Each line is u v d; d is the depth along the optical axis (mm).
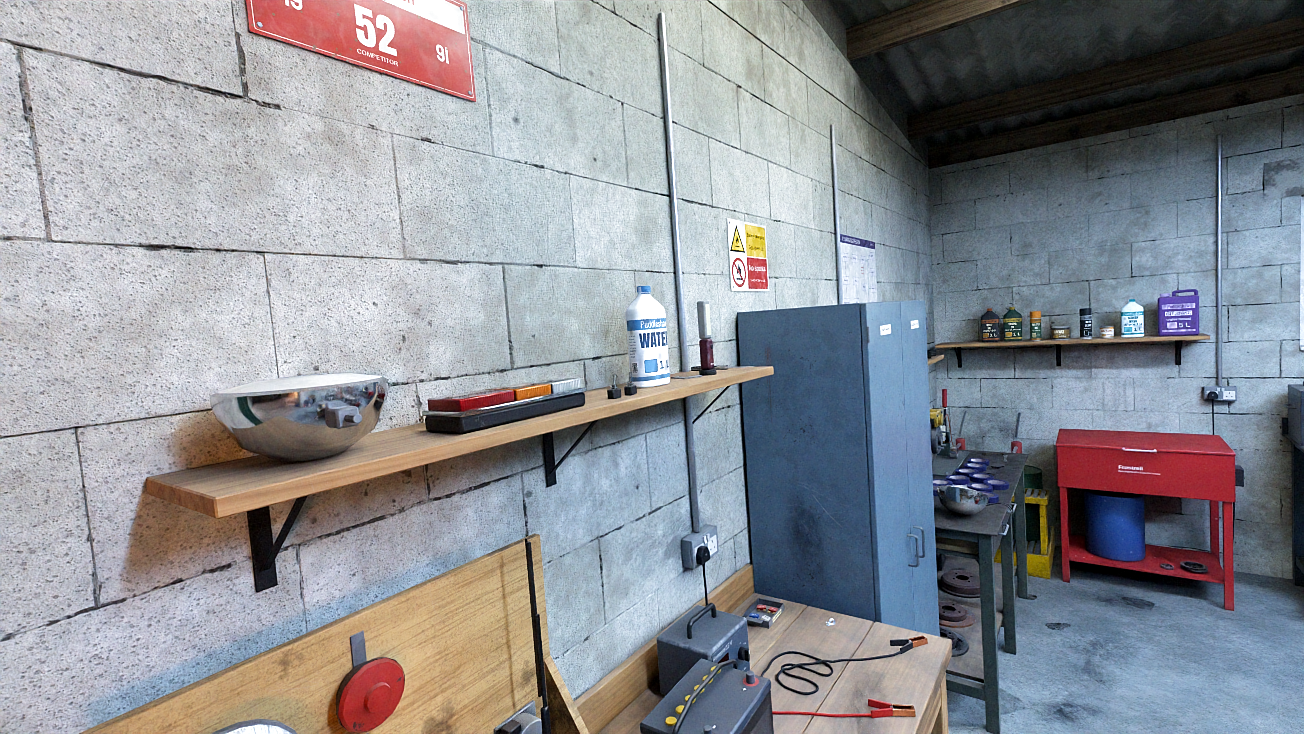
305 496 790
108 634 754
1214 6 3015
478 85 1219
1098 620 3351
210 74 849
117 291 765
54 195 722
